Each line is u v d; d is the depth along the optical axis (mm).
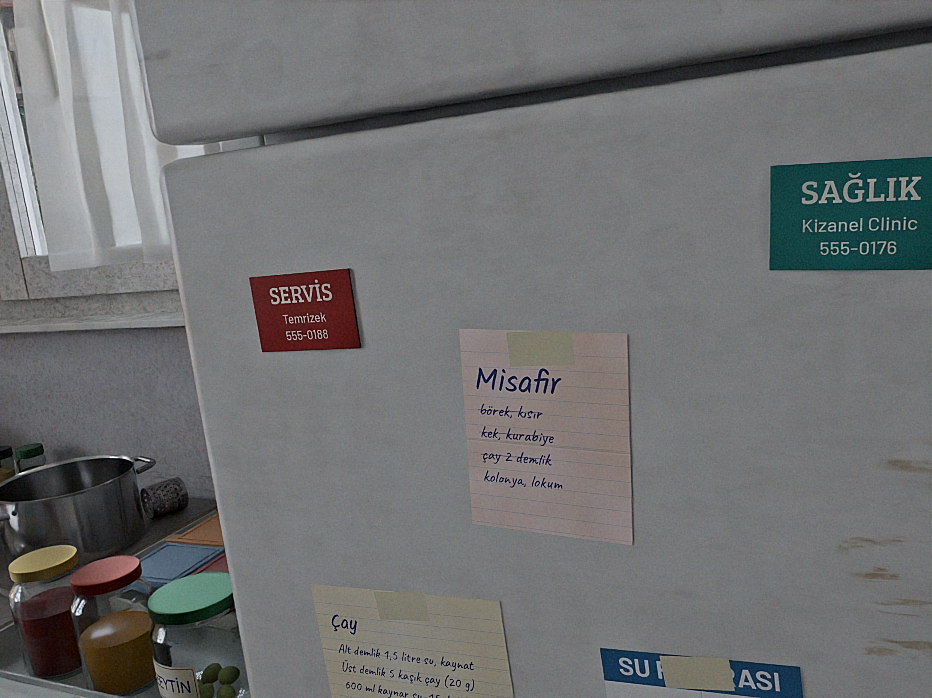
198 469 1471
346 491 507
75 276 1511
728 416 399
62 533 1198
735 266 383
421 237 448
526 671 480
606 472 431
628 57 385
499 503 463
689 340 399
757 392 391
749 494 403
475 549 477
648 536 430
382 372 478
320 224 474
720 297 389
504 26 404
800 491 392
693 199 384
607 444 428
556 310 424
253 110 477
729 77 371
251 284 502
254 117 479
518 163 416
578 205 408
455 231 439
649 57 383
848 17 344
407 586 503
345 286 474
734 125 370
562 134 404
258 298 502
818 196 360
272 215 487
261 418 524
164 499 1366
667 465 417
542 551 458
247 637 571
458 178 432
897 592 383
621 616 446
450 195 436
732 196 377
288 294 492
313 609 540
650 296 402
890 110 344
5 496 1288
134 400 1502
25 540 1199
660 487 421
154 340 1449
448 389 461
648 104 385
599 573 446
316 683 553
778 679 416
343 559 520
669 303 399
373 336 475
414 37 425
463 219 435
